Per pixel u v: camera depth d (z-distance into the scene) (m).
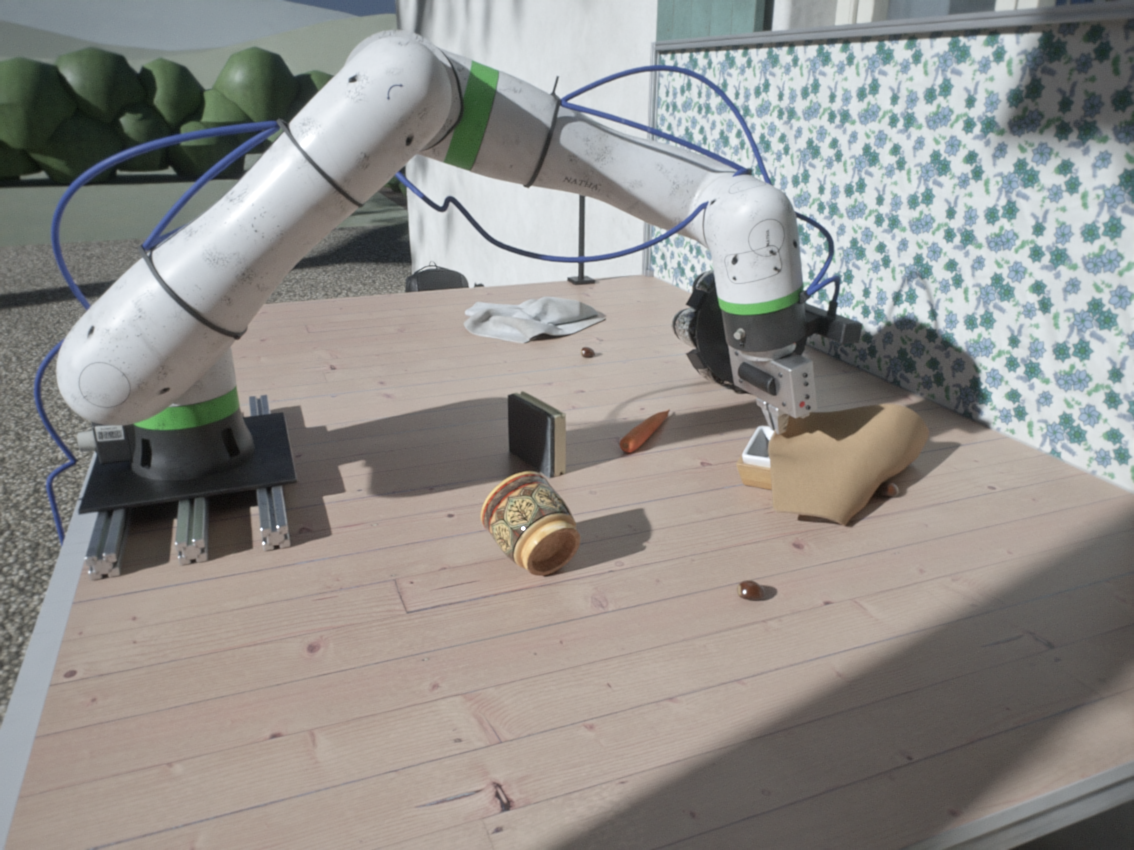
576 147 1.002
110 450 1.056
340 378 1.528
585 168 1.016
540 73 3.325
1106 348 1.117
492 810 0.621
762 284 0.971
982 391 1.322
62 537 1.087
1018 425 1.266
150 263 0.814
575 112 1.012
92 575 0.900
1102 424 1.137
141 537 0.991
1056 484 1.133
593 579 0.912
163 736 0.689
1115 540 0.993
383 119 0.785
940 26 1.277
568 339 1.766
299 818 0.613
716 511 1.058
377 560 0.946
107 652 0.790
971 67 1.257
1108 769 0.660
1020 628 0.831
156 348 0.824
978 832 0.621
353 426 1.315
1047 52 1.137
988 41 1.223
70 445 3.425
